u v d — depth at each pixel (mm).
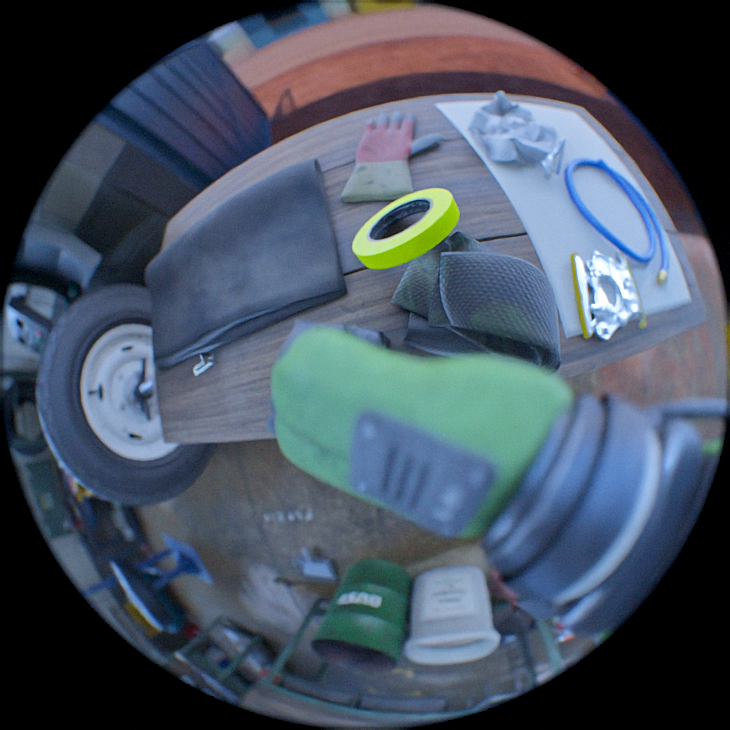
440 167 256
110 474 326
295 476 1158
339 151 300
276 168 332
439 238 181
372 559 1021
